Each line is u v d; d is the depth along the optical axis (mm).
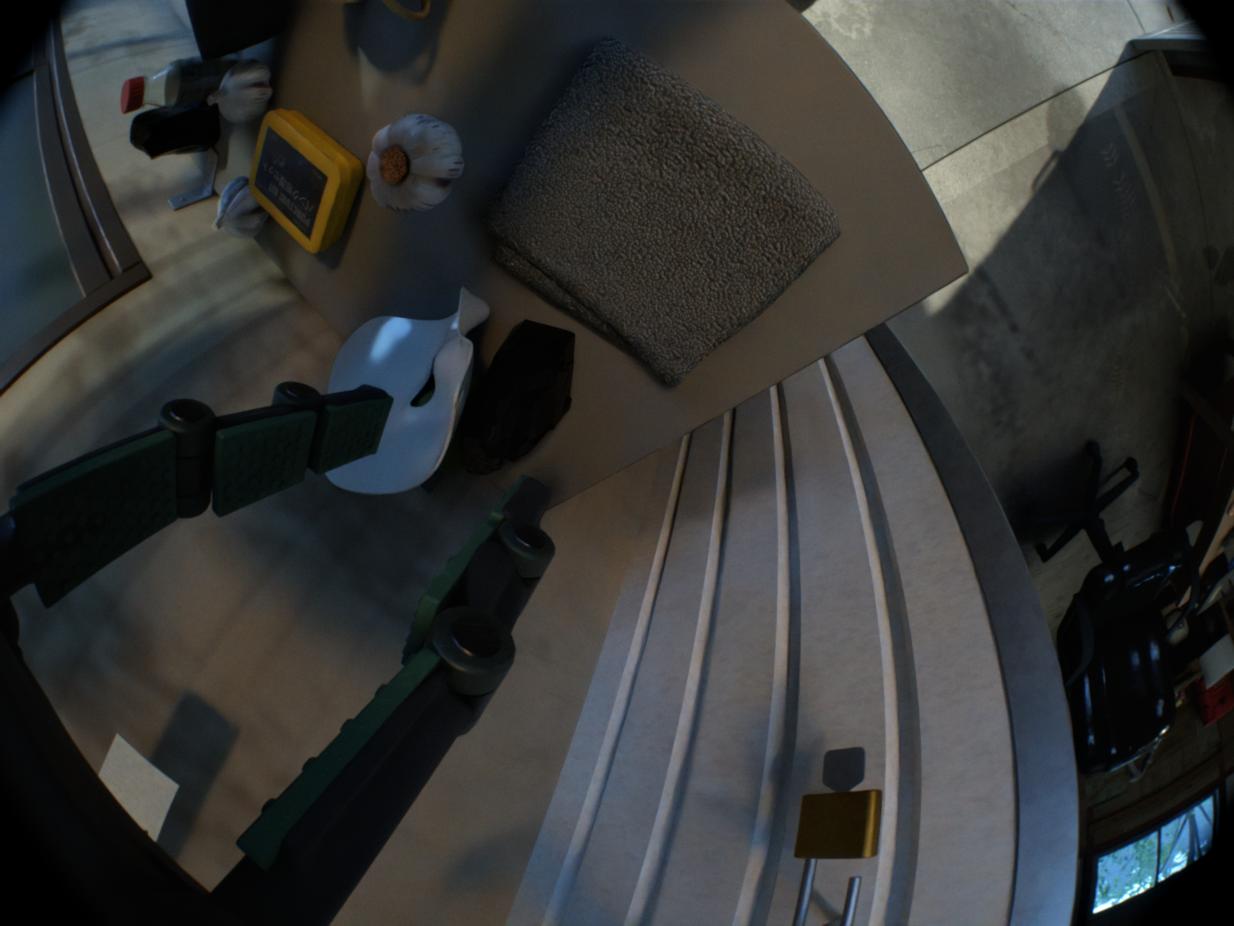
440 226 224
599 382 272
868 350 409
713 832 170
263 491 82
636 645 362
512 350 235
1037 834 51
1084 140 353
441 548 315
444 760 228
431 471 185
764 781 181
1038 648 115
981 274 730
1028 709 100
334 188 186
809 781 162
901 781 132
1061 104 334
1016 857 50
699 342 217
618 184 177
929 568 204
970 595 170
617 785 242
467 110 171
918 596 198
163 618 131
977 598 165
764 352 228
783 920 98
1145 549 498
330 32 131
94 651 77
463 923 147
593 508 468
